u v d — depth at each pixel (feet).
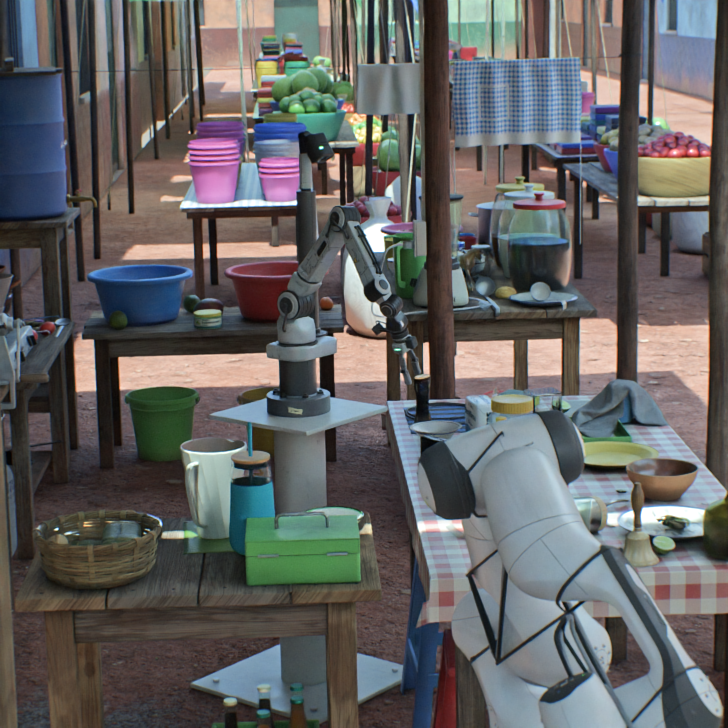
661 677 6.864
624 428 14.940
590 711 6.673
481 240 23.790
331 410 15.900
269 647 17.317
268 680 16.345
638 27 24.349
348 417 15.627
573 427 7.683
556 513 7.212
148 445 24.137
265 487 12.002
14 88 22.869
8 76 22.810
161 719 15.637
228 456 12.301
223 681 16.345
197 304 24.085
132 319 23.695
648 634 6.948
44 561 11.531
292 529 11.670
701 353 30.407
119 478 23.430
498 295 20.624
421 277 20.145
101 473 23.693
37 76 22.964
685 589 11.611
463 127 24.584
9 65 22.884
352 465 23.820
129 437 25.534
